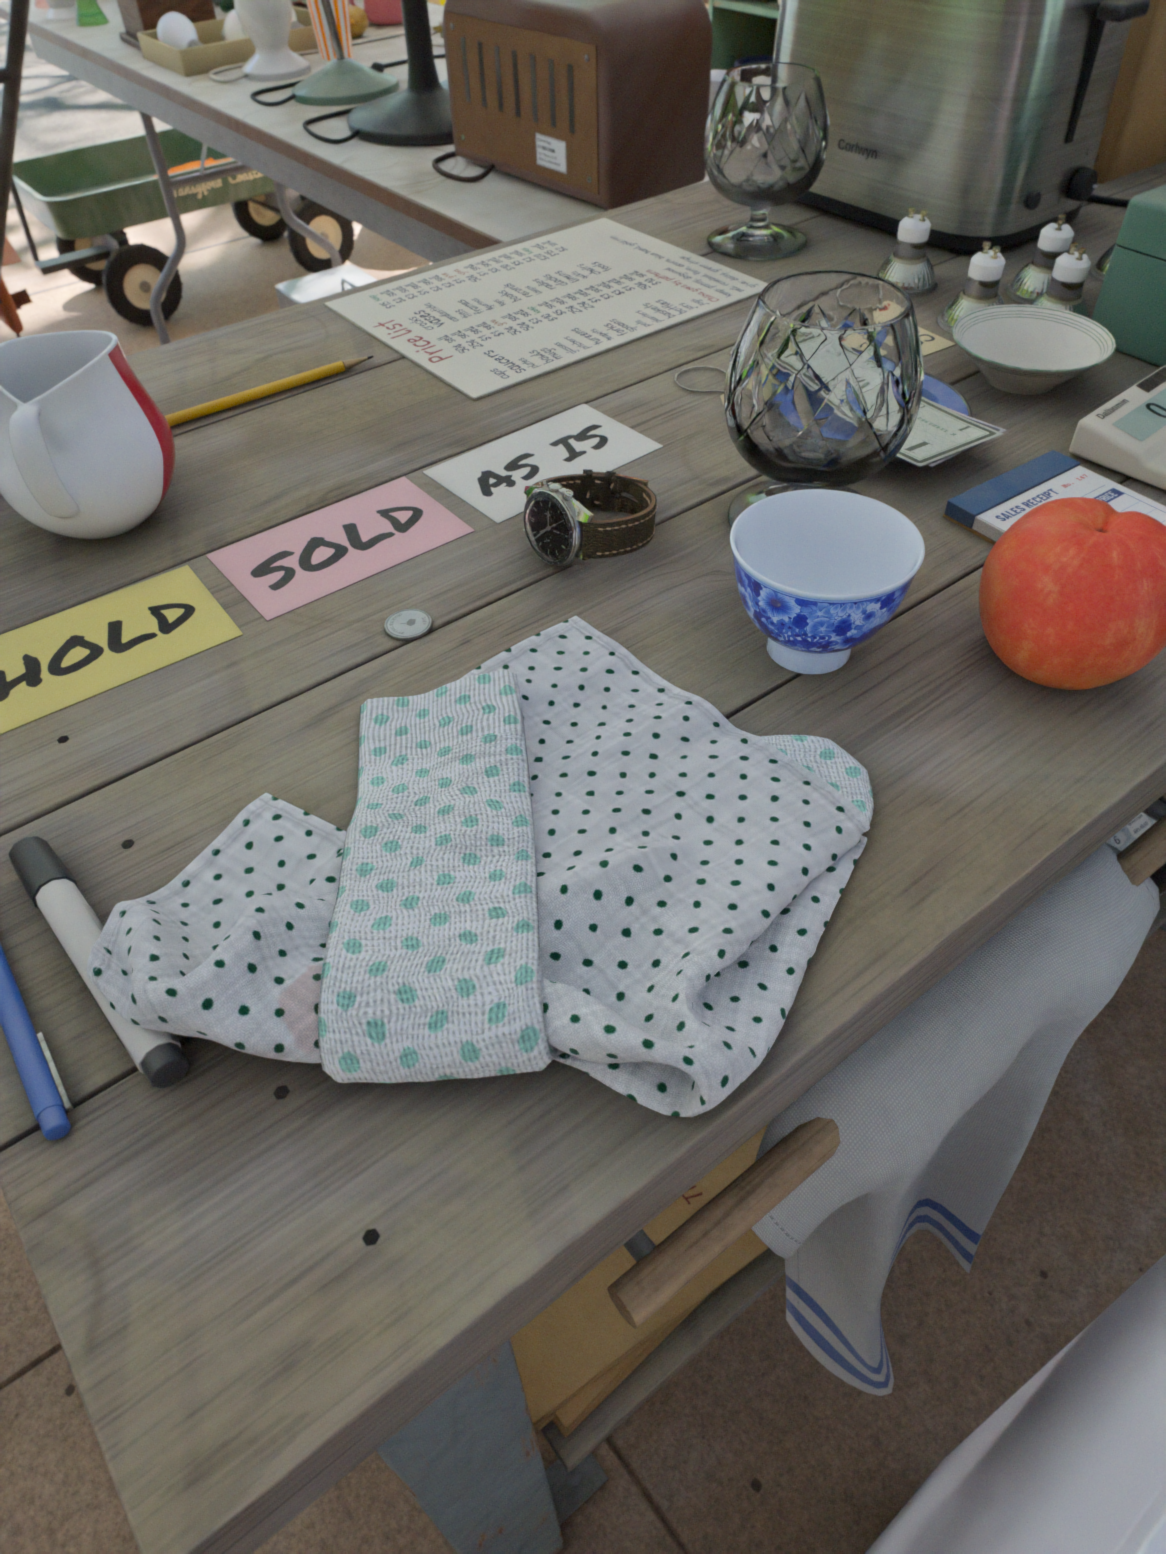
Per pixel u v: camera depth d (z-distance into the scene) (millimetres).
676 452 627
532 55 1053
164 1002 327
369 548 564
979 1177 580
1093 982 474
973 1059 444
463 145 1205
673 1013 333
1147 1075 1191
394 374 713
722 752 435
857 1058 433
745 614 515
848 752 446
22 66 1513
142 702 482
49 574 557
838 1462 940
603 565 548
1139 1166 1118
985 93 751
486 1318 297
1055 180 810
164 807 435
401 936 353
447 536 570
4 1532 922
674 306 773
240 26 1607
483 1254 306
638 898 377
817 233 875
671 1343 823
